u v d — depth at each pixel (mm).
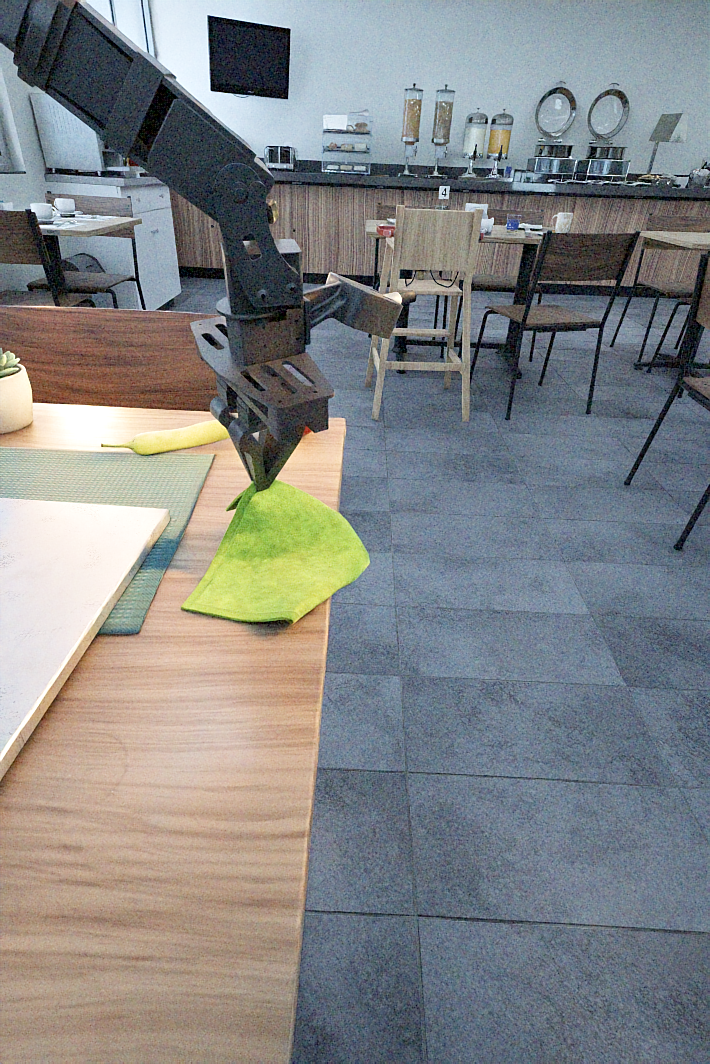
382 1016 843
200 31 5254
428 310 5024
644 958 920
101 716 350
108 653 395
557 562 1834
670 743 1265
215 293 5269
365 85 5425
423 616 1586
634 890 1004
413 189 5419
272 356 390
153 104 336
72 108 282
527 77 5371
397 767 1185
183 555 495
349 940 921
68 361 960
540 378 3340
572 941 934
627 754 1236
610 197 5424
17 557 456
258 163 313
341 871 1008
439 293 2620
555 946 927
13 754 317
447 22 5181
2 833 289
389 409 2938
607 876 1021
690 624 1605
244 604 439
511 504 2144
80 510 519
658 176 5371
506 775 1180
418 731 1262
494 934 937
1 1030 227
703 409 3111
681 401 3211
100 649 398
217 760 328
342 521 505
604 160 5285
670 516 2114
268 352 387
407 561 1806
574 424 2858
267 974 244
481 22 5177
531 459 2489
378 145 5667
